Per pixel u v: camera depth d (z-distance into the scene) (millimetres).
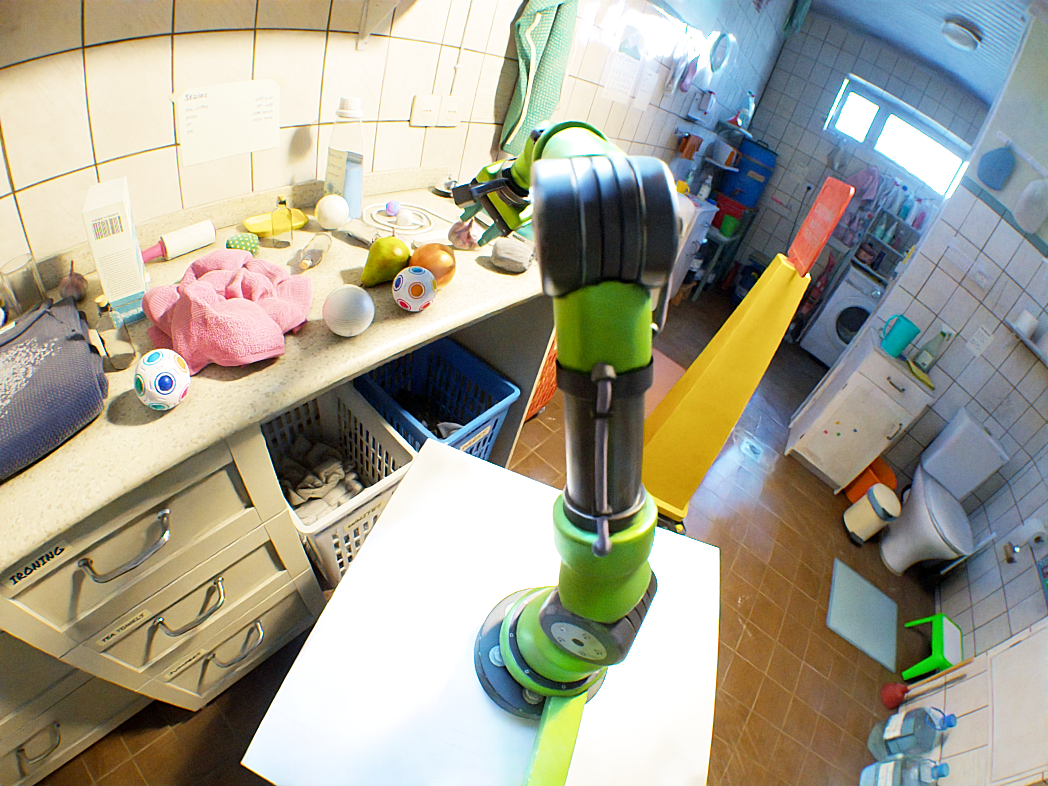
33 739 323
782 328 1017
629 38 1253
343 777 332
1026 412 1298
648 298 216
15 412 251
